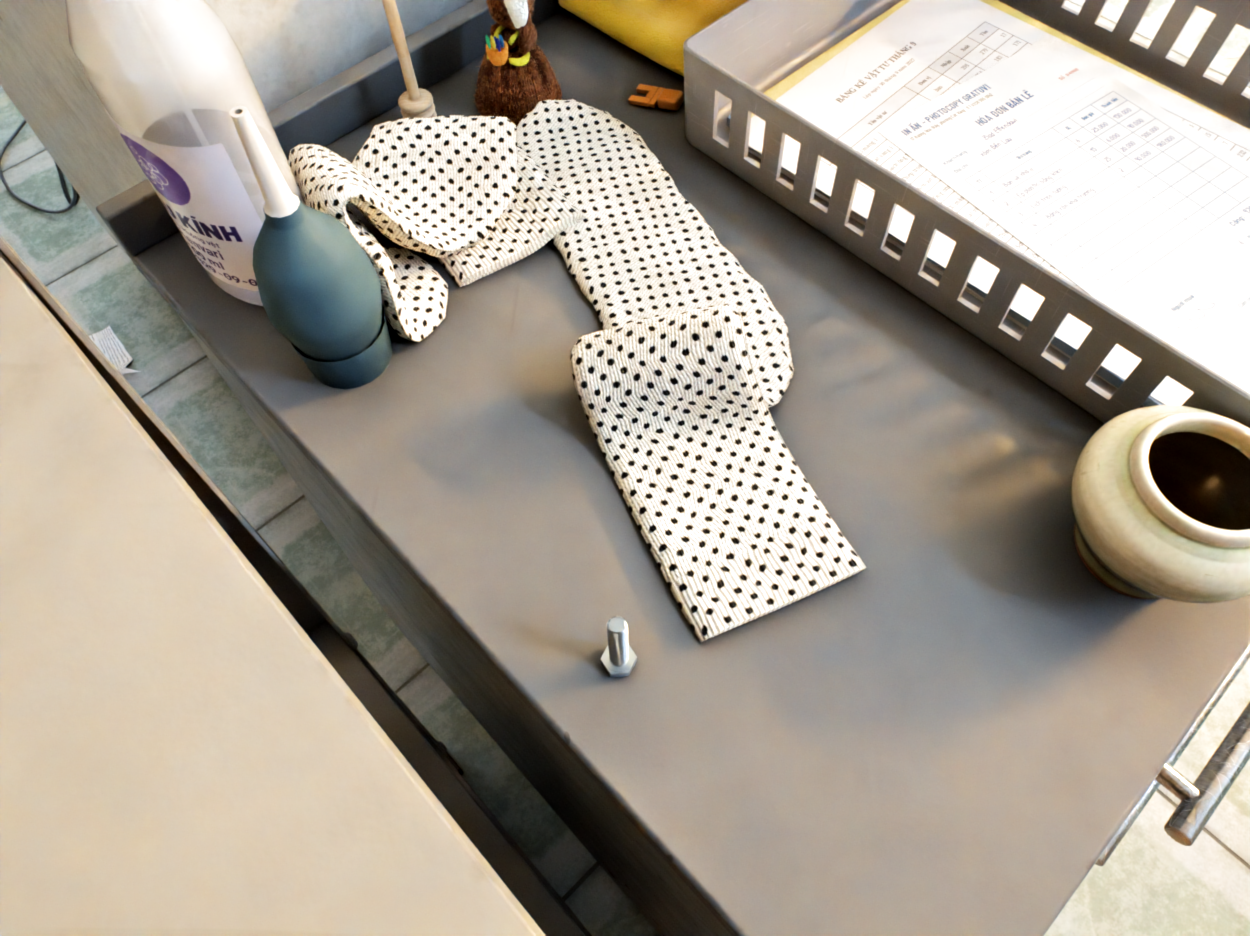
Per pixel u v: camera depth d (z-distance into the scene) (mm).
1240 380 421
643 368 396
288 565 1134
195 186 396
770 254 484
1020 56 546
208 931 180
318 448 426
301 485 698
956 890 324
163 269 487
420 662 1066
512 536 400
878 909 321
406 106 513
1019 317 447
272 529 1161
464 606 383
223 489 1193
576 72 567
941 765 346
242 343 459
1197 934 905
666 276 467
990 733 352
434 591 388
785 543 387
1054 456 416
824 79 539
